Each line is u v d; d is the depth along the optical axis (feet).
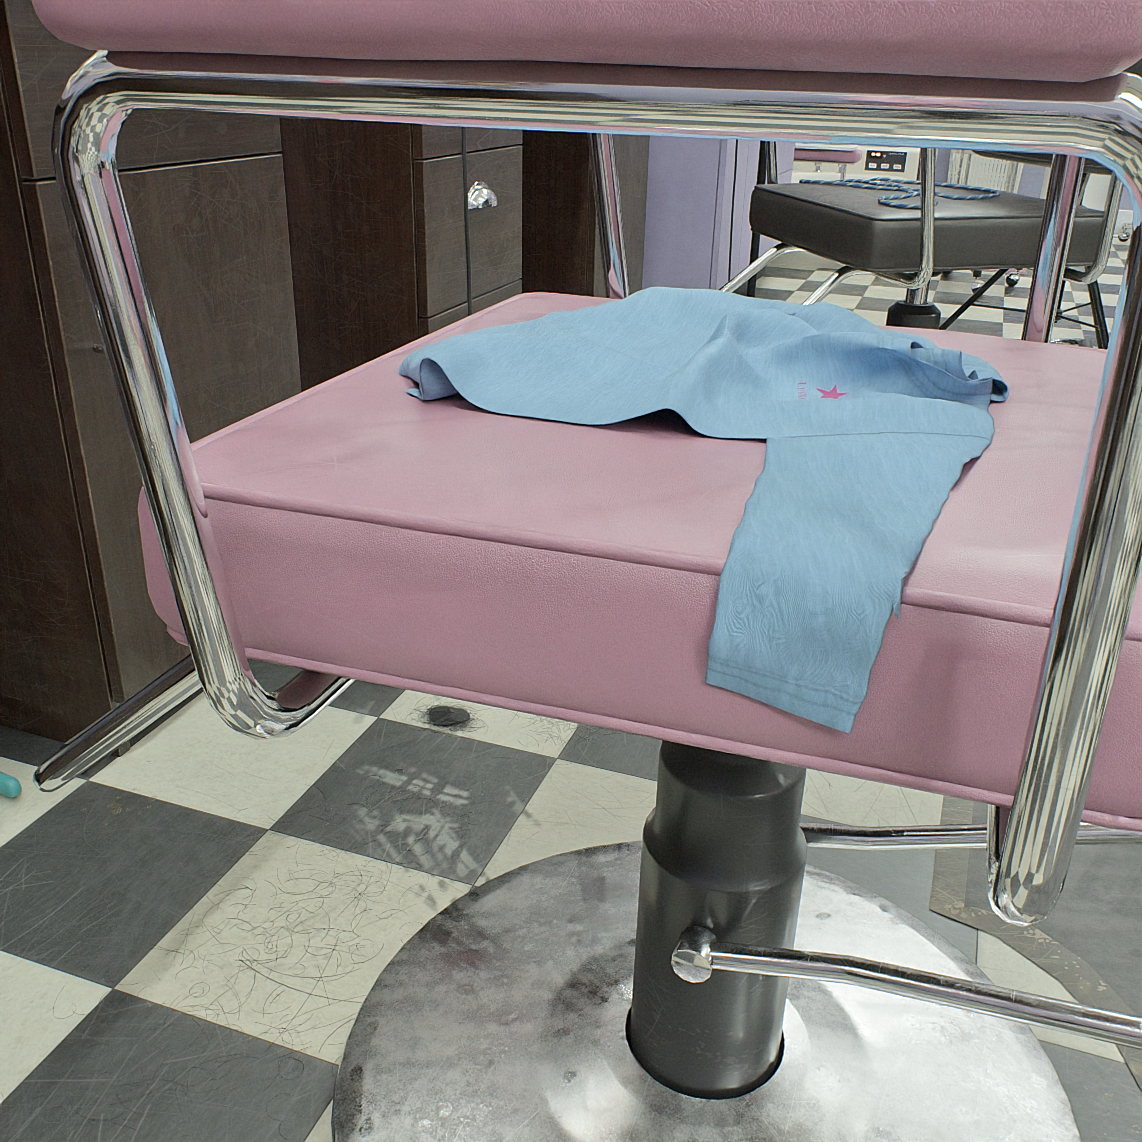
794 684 1.429
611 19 0.958
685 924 2.474
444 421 1.847
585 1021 2.891
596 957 3.146
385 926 3.409
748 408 1.949
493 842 3.784
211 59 1.184
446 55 1.051
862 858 3.752
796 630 1.397
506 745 4.318
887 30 0.889
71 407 3.594
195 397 4.149
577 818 3.914
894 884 3.637
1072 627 1.104
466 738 4.356
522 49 1.013
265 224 4.378
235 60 1.175
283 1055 2.963
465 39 1.017
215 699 1.562
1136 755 1.343
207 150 3.985
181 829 3.810
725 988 2.519
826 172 15.915
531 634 1.546
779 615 1.401
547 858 3.640
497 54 1.031
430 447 1.734
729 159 10.197
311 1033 3.032
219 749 4.249
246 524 1.633
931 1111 2.734
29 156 3.268
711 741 1.544
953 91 0.955
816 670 1.414
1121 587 1.072
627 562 1.476
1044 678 1.149
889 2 0.877
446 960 3.188
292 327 4.670
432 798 4.000
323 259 5.900
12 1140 2.715
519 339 2.101
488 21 0.995
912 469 1.622
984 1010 2.150
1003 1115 2.754
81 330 3.560
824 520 1.489
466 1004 3.020
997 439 1.840
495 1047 2.875
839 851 3.783
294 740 4.316
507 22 0.990
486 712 4.532
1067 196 2.632
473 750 4.282
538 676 1.570
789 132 1.020
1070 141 0.945
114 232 1.330
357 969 3.243
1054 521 1.528
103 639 3.971
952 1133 2.686
